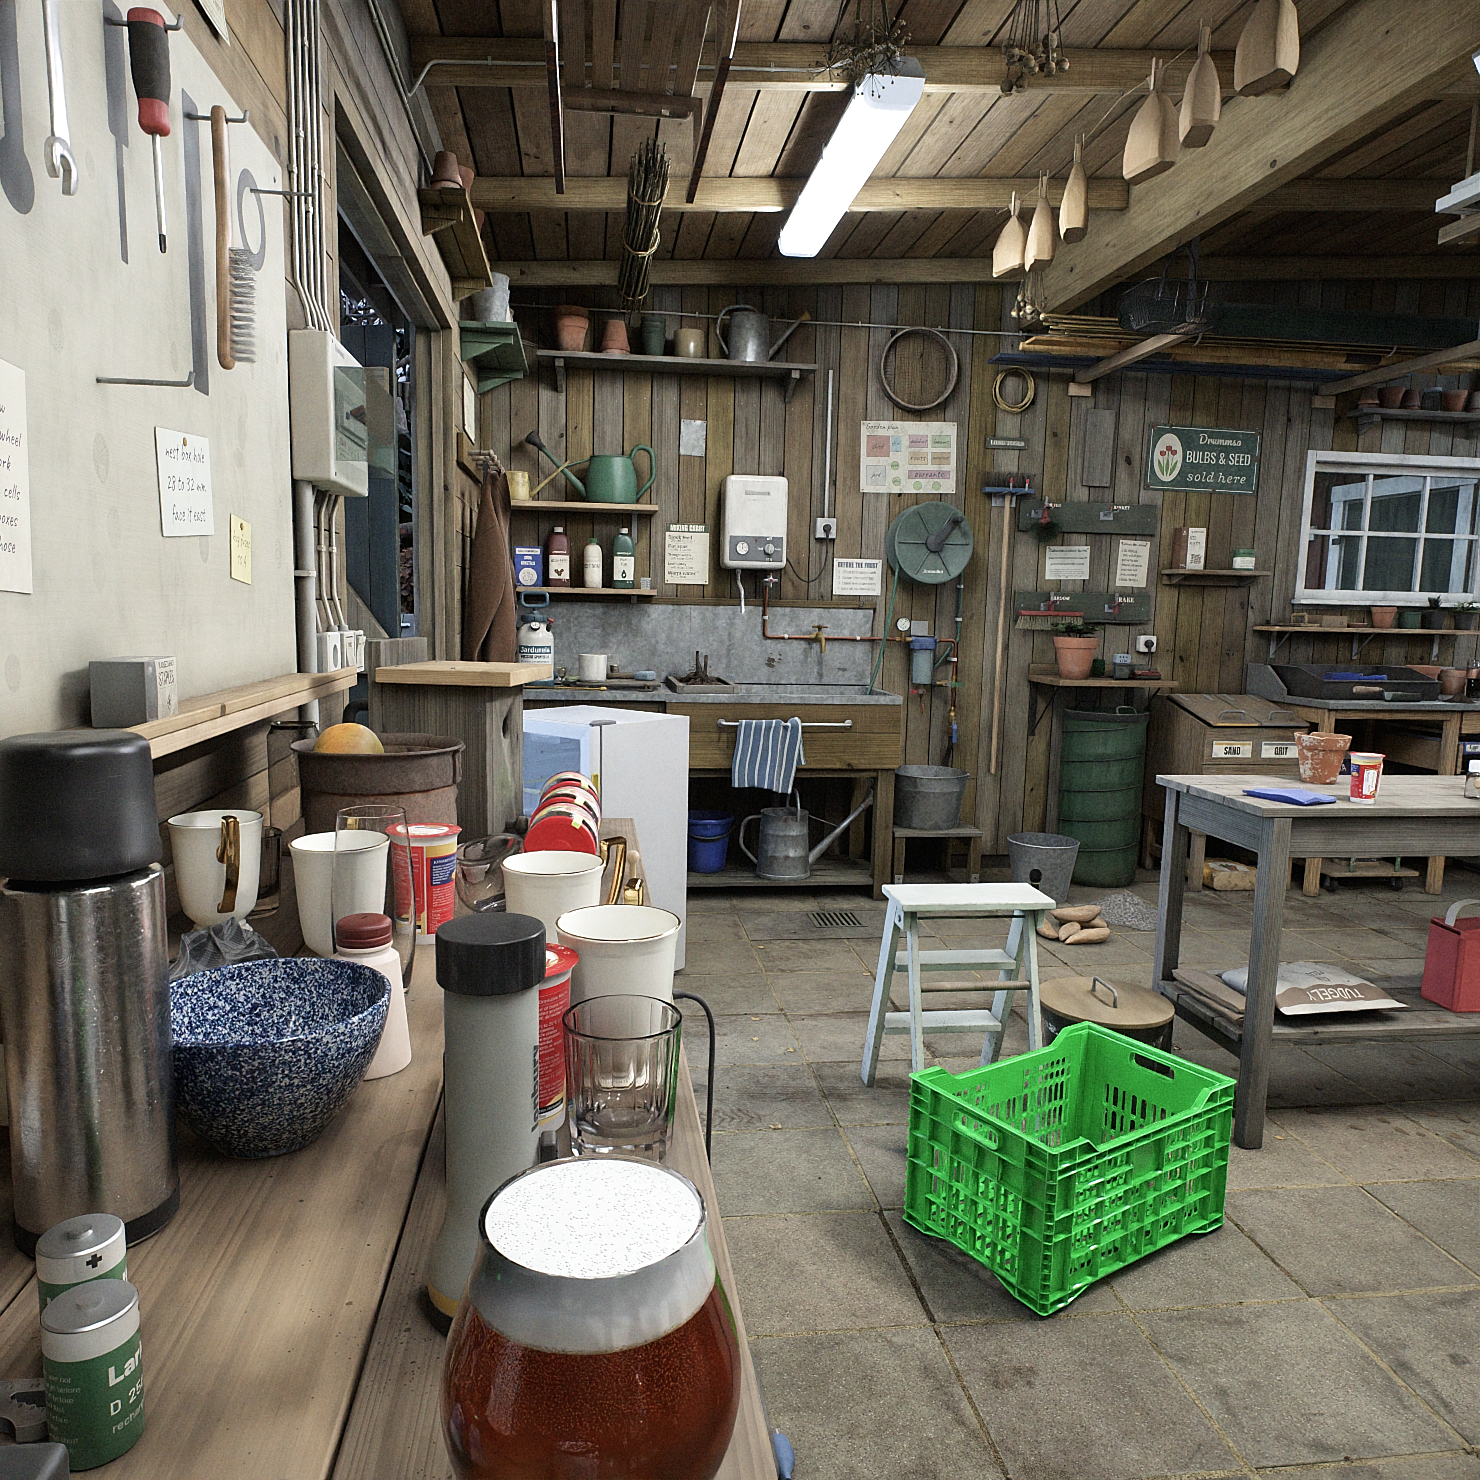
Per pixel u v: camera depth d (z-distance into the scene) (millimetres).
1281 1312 1904
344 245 3960
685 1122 708
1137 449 4959
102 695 877
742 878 4484
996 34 2800
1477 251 4949
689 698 4273
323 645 1706
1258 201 3910
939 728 5013
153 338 1049
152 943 556
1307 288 4964
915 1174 2134
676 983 3477
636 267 3850
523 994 488
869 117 2782
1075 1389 1705
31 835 517
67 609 878
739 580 4686
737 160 3525
